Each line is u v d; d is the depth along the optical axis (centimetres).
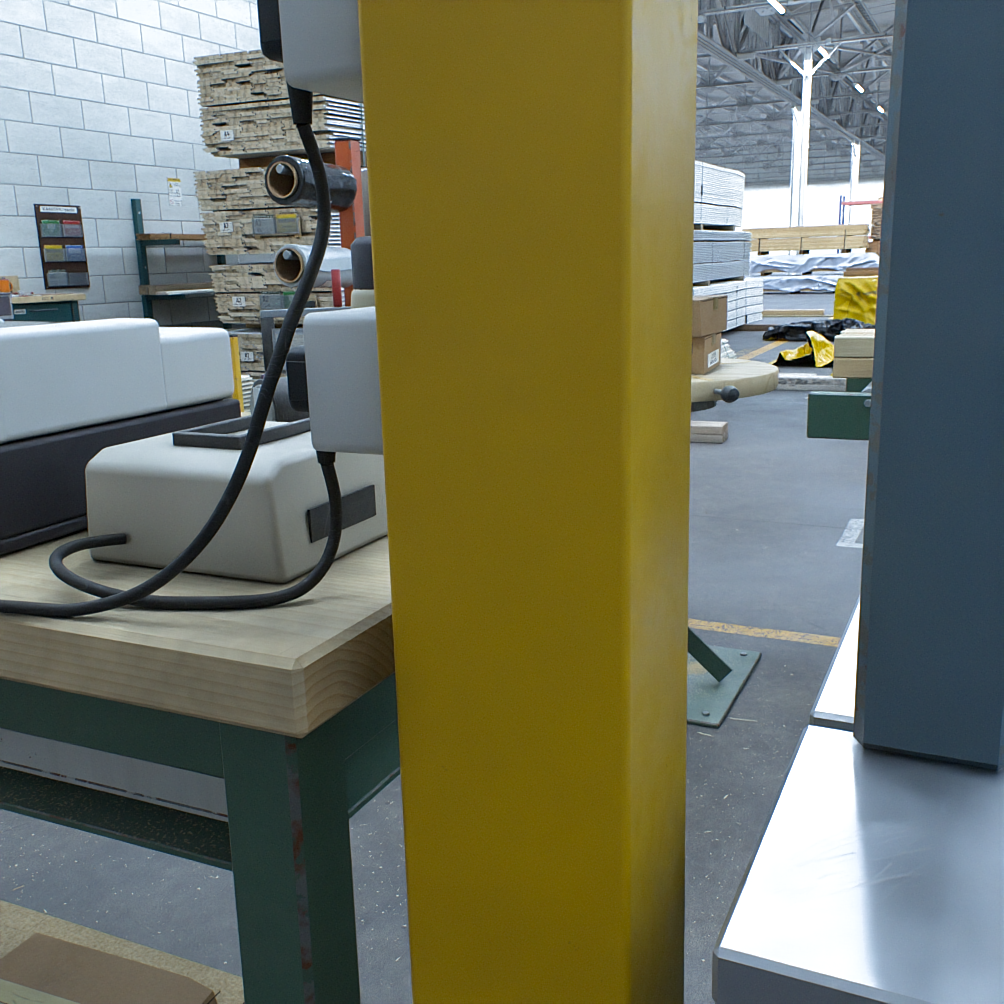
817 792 54.7
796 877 47.4
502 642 47.3
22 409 66.3
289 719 48.5
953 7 49.1
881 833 50.8
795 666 274.7
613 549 43.9
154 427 76.7
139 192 790.5
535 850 49.1
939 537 54.5
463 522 46.8
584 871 48.2
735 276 1359.2
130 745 60.1
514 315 43.5
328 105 619.3
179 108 821.4
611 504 43.5
